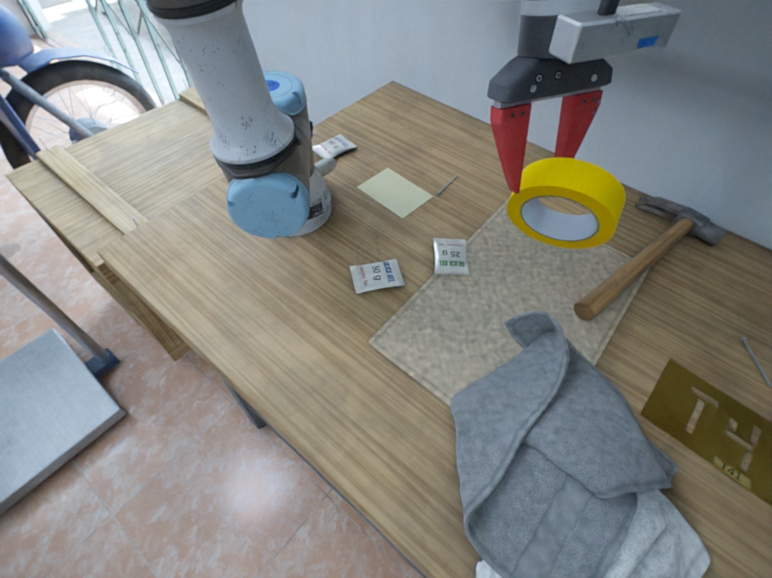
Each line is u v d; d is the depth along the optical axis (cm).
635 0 58.7
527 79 34.4
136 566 103.5
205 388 132.0
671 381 51.8
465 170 76.0
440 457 45.4
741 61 55.5
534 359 50.5
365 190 71.5
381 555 106.7
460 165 76.8
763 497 44.0
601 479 37.5
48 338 133.0
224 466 118.3
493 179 74.7
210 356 51.7
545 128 78.8
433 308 56.7
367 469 44.4
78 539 106.5
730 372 52.9
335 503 113.6
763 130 58.4
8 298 149.8
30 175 109.8
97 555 104.6
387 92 91.7
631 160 72.3
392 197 70.7
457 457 43.8
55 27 282.7
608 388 46.9
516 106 36.6
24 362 127.8
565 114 39.6
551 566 36.9
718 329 56.8
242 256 61.7
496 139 38.7
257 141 40.8
